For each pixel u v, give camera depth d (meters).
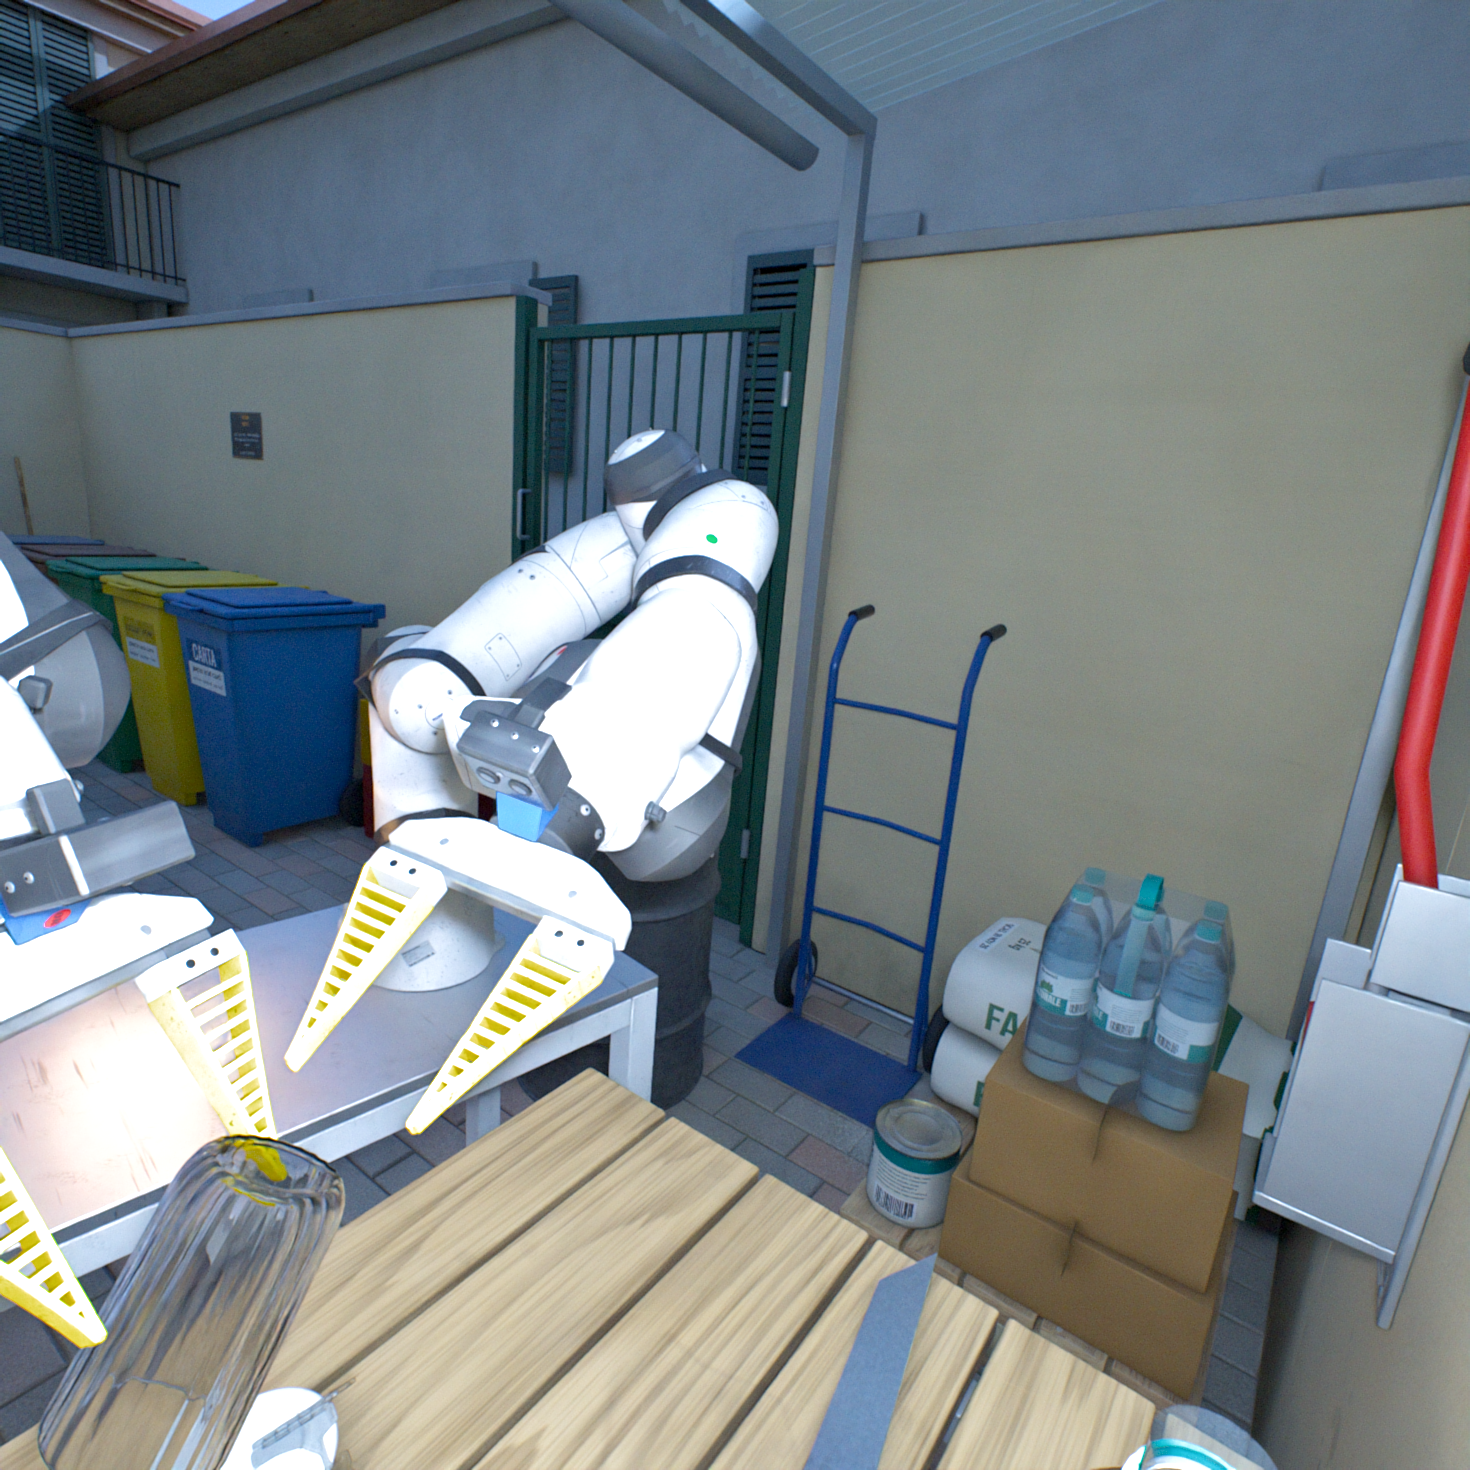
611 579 0.952
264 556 4.220
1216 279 1.791
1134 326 1.891
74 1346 1.383
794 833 2.573
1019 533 2.104
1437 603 0.626
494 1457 0.478
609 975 1.030
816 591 2.384
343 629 3.244
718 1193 0.674
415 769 0.950
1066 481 2.023
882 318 2.220
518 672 0.926
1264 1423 1.264
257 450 4.096
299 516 3.979
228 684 3.020
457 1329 0.549
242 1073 0.391
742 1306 0.581
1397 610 1.703
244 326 3.998
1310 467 1.749
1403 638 1.653
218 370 4.197
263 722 3.094
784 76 1.865
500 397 3.084
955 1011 1.836
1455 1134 0.629
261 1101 0.383
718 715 0.696
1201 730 1.939
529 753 0.402
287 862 3.134
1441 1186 0.633
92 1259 0.659
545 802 0.423
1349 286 1.668
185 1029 0.371
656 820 0.490
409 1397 0.506
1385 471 1.681
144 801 3.571
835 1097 2.114
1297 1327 1.184
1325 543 1.754
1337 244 1.669
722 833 0.633
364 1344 0.535
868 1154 1.945
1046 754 2.150
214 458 4.355
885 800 2.434
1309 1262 1.236
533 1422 0.498
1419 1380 0.562
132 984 0.934
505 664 0.906
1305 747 1.829
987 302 2.063
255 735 3.084
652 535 0.776
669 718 0.512
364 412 3.566
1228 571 1.861
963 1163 1.498
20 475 5.055
